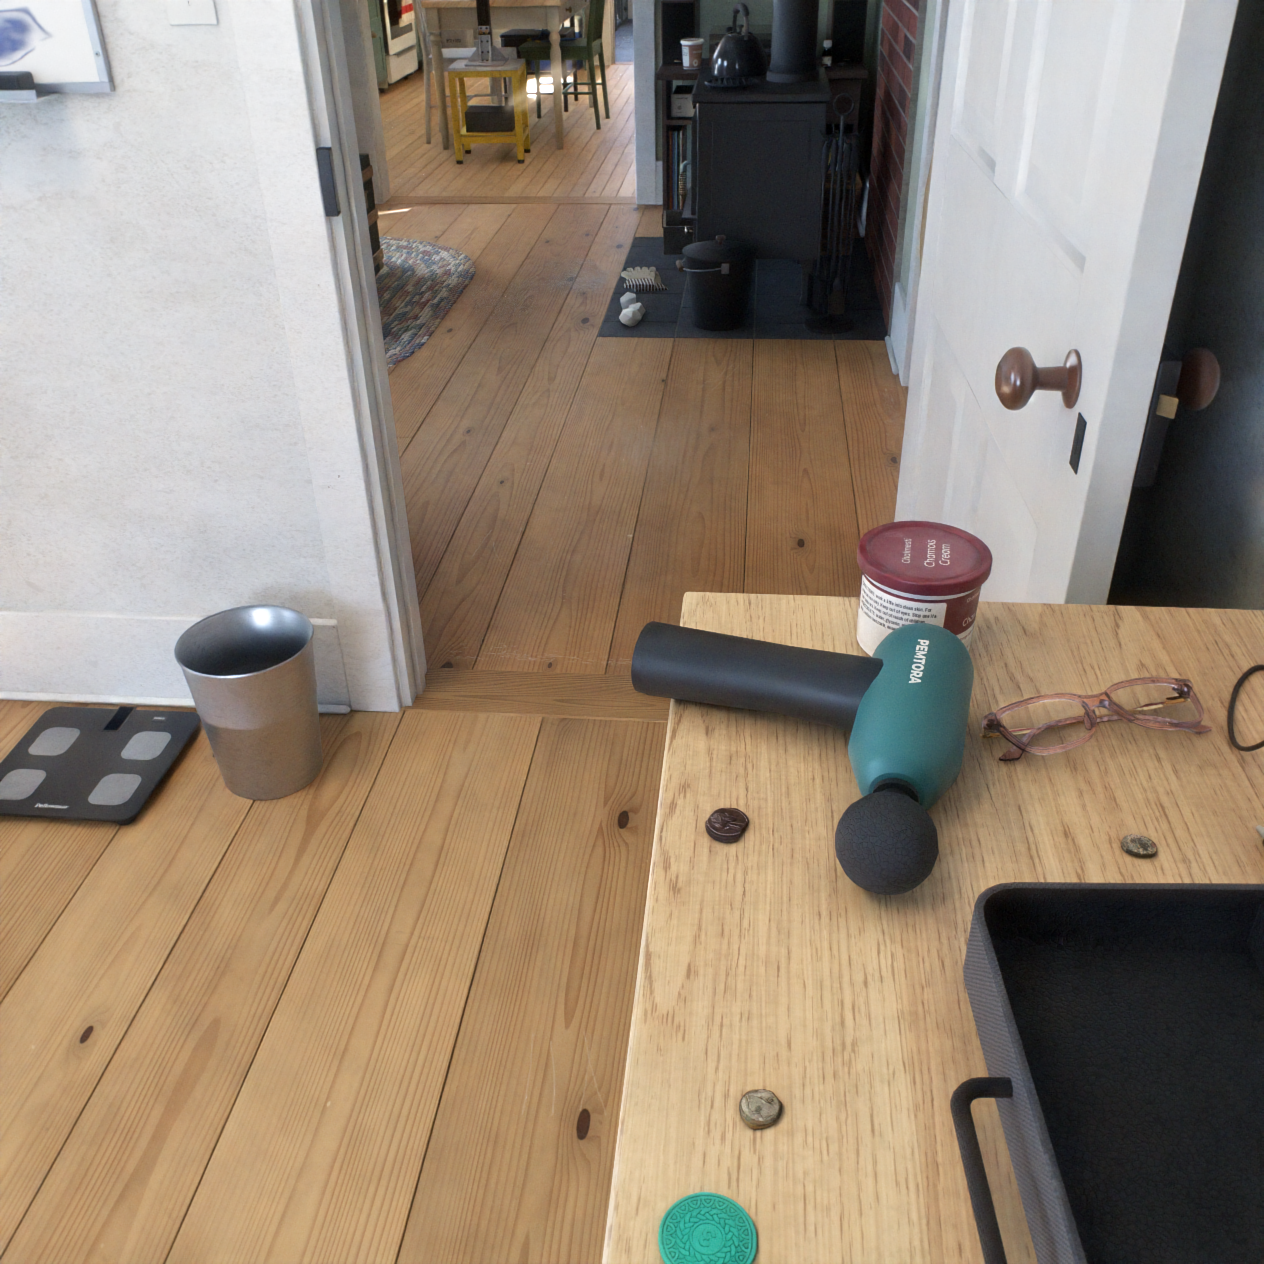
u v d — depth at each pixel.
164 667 2.238
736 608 0.869
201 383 1.947
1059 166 1.051
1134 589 1.425
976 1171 0.454
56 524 2.118
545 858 1.902
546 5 6.355
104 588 2.180
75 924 1.802
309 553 2.097
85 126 1.750
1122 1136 0.490
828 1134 0.507
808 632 0.839
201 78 1.698
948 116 1.546
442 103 6.690
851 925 0.607
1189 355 0.975
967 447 1.399
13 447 2.044
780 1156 0.499
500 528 2.864
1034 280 1.117
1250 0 1.144
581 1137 1.481
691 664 0.743
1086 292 0.959
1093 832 0.661
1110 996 0.550
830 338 3.966
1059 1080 0.513
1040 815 0.674
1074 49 1.013
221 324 1.890
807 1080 0.530
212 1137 1.492
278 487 2.034
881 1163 0.495
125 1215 1.407
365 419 1.952
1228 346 1.168
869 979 0.577
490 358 3.872
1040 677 0.787
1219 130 1.210
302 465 2.008
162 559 2.134
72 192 1.803
